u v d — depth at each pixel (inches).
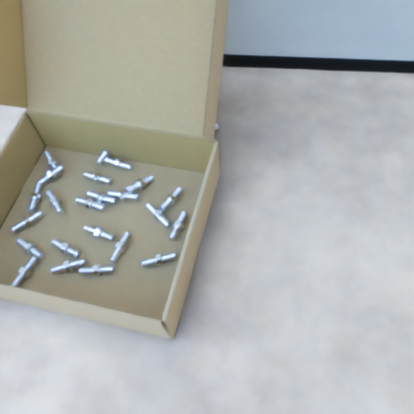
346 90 34.42
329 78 35.22
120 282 26.74
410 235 27.49
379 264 26.57
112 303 26.06
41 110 29.37
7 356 24.77
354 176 30.07
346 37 33.00
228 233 28.22
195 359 24.17
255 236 28.01
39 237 28.71
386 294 25.57
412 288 25.68
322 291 25.86
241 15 32.38
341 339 24.34
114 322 24.50
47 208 29.88
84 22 26.53
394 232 27.66
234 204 29.36
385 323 24.68
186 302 25.92
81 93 28.27
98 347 24.78
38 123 30.53
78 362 24.40
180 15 25.14
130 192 29.36
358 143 31.57
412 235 27.49
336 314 25.09
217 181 30.17
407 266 26.41
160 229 28.57
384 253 26.94
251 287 26.21
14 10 26.54
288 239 27.78
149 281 26.68
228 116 33.59
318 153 31.27
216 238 28.08
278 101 34.16
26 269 26.76
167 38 25.78
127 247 27.99
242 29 33.42
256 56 62.06
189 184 30.34
